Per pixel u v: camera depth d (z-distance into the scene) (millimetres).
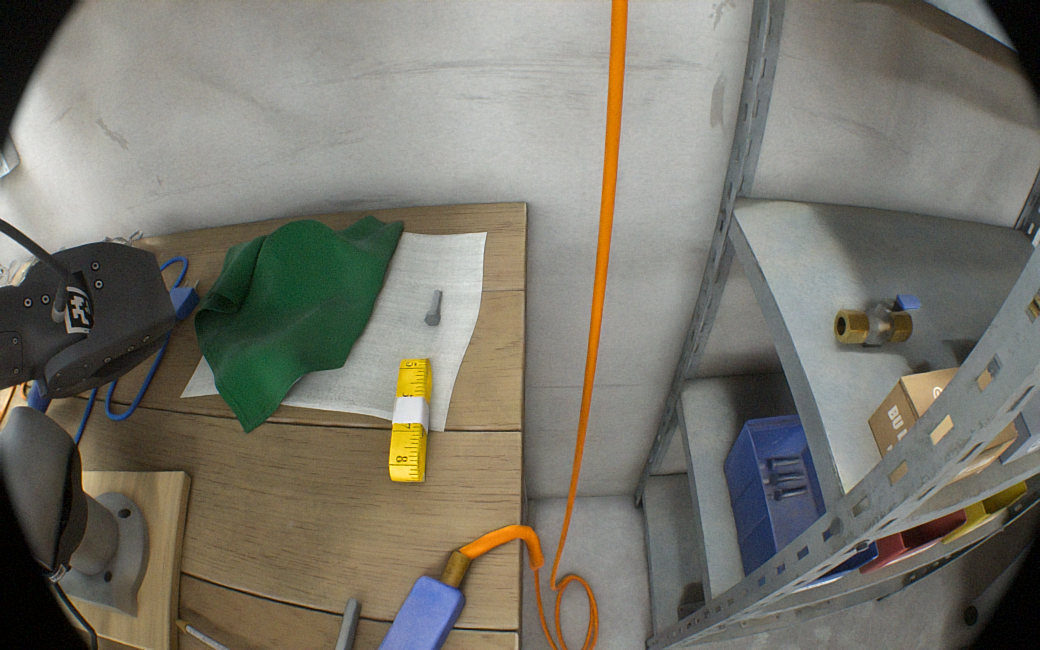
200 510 306
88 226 564
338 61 440
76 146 456
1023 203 500
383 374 401
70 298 211
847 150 496
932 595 824
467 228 537
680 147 516
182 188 536
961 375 179
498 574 286
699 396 787
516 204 566
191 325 450
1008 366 142
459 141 517
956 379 183
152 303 272
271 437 357
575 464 604
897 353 377
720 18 403
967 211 534
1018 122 401
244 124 482
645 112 488
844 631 833
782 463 670
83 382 233
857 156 500
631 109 486
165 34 378
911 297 355
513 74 461
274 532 300
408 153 526
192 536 289
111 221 562
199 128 477
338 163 531
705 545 609
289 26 403
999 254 485
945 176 498
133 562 241
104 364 239
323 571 283
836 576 488
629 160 532
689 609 852
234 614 251
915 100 428
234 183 540
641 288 672
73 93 395
